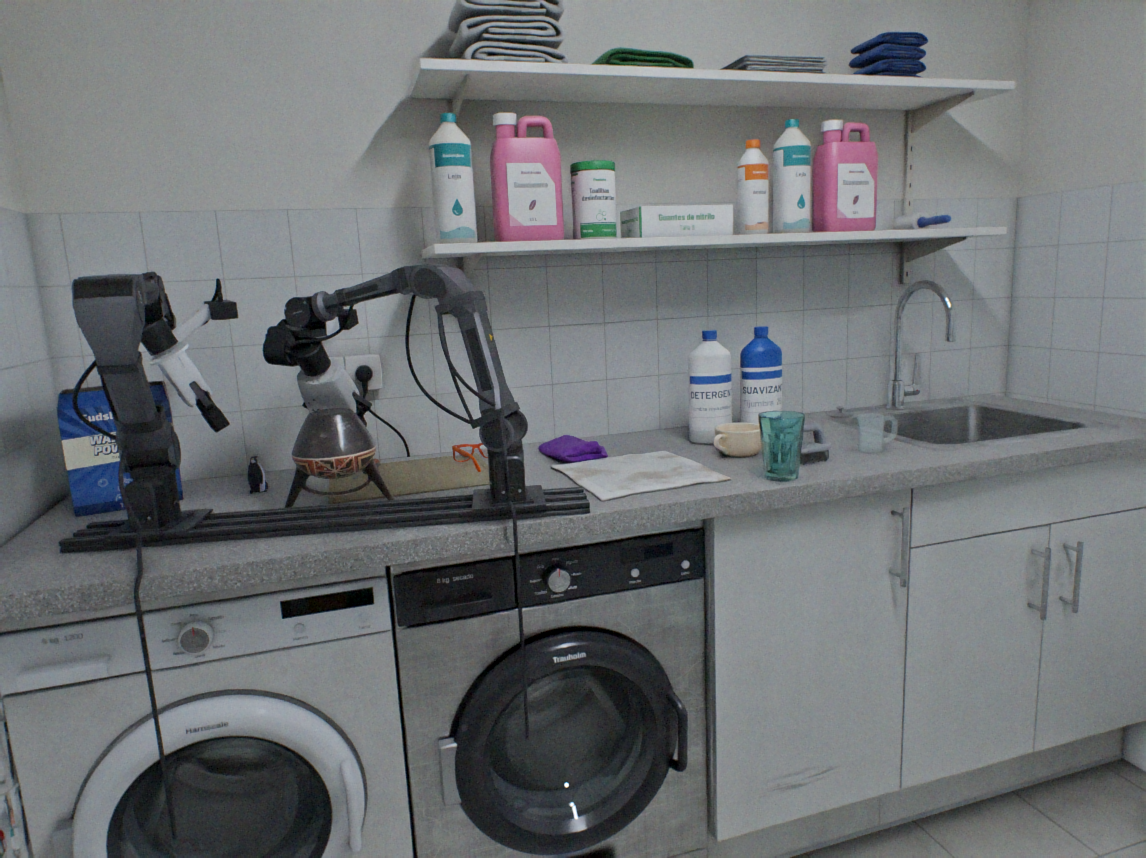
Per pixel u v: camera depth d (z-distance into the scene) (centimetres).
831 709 160.6
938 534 161.5
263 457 178.1
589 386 199.4
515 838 140.9
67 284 160.7
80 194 158.8
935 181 220.9
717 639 149.1
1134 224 197.9
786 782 160.2
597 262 194.5
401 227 178.9
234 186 167.1
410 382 185.4
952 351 232.7
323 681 130.1
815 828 173.2
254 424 176.3
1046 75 217.5
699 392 179.7
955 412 215.3
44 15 152.0
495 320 189.2
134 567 116.2
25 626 114.8
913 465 154.5
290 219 171.5
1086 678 182.5
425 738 137.4
